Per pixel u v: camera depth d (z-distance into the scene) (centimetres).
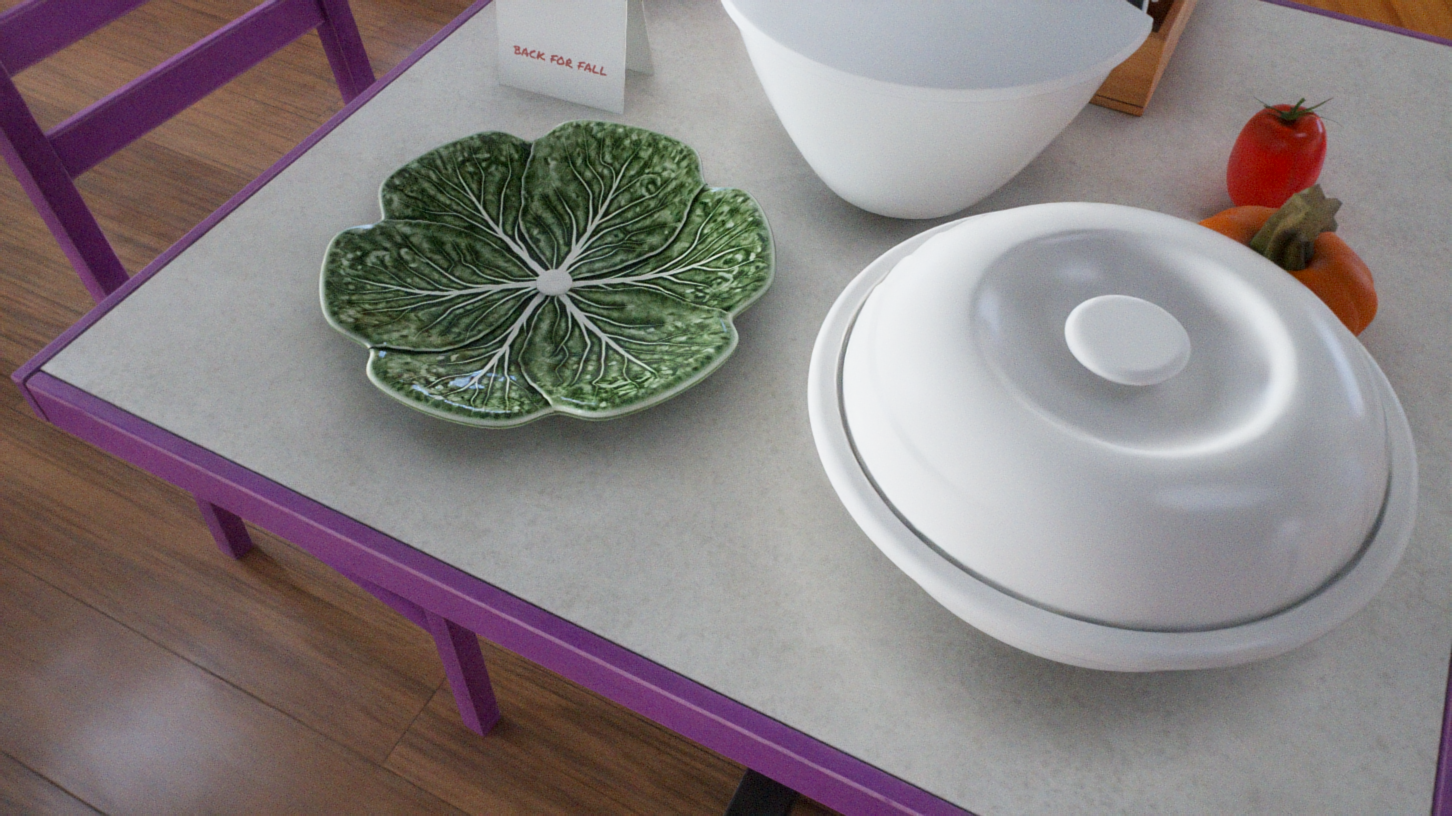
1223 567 44.5
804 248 73.8
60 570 145.4
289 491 61.1
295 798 126.6
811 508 60.6
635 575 57.9
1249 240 65.0
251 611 141.8
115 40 223.1
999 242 53.9
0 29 94.9
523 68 83.8
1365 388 49.5
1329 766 51.6
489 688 127.5
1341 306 62.0
